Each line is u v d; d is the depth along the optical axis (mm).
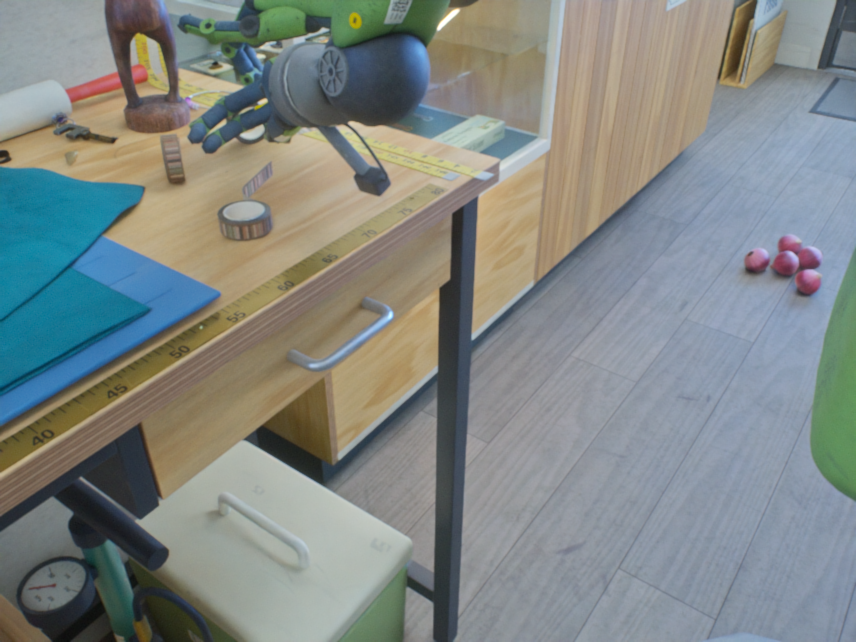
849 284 276
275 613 997
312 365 615
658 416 1724
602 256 2301
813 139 3066
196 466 581
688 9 2241
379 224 658
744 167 2839
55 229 607
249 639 973
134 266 575
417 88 530
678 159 2894
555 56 1639
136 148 789
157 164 757
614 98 2001
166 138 699
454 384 926
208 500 1152
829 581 1372
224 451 602
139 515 548
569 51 1686
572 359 1891
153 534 1100
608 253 2315
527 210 1791
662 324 2016
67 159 751
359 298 685
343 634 1010
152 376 489
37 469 437
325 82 532
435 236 759
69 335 494
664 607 1326
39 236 597
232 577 1042
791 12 3755
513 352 1912
